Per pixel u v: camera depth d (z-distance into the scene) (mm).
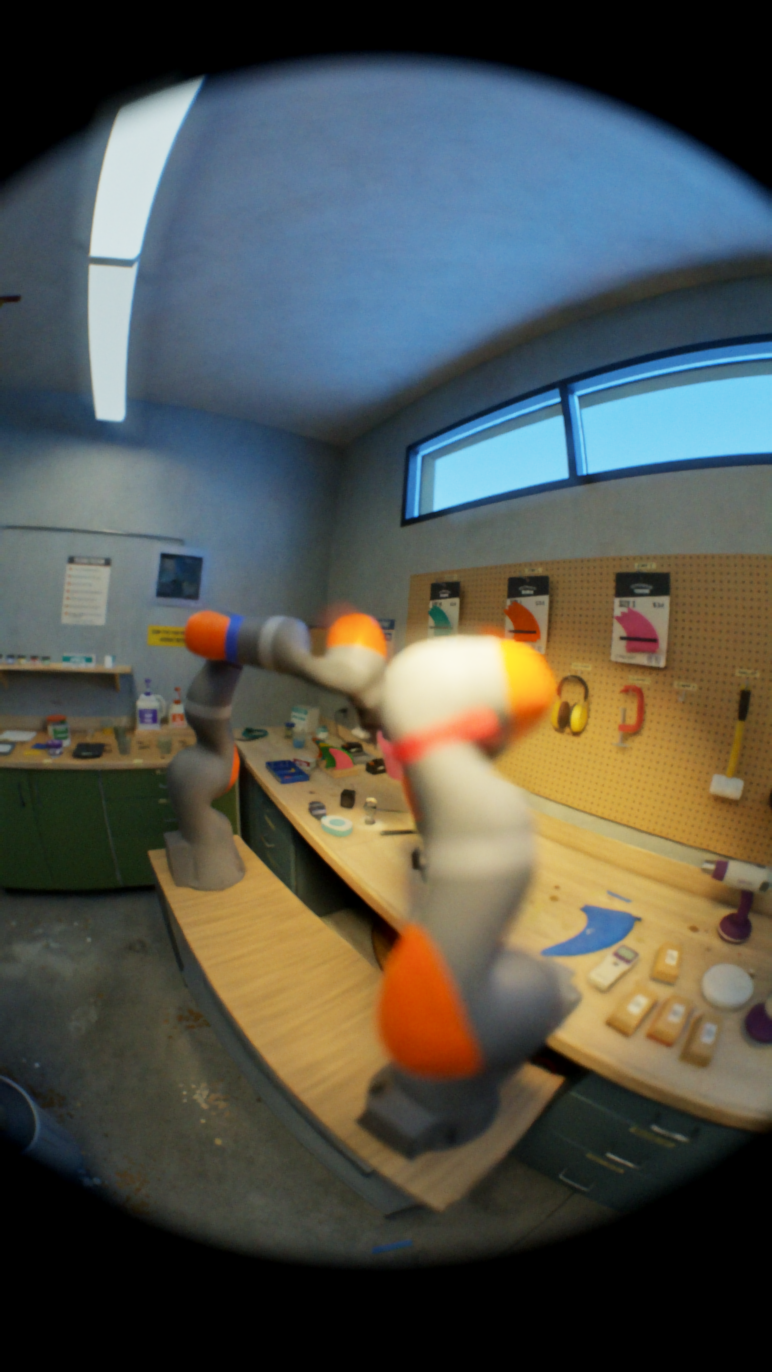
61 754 1393
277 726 2627
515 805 367
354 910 1622
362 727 906
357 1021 524
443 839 360
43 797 1253
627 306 798
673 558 878
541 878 951
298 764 1843
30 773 1215
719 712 758
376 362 1596
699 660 819
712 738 769
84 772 1396
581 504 1162
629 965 501
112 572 1862
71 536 1664
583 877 929
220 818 986
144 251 610
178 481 2020
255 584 2436
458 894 324
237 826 1906
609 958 540
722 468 706
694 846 773
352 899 1650
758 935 430
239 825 1930
